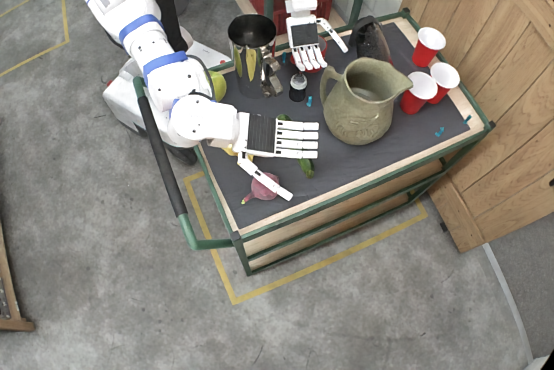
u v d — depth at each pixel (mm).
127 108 1712
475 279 1760
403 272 1787
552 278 1733
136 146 2049
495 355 1598
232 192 995
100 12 690
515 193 1265
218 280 1781
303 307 1732
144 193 1946
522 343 1606
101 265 1802
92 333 1671
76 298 1735
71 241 1846
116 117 1971
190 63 672
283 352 1653
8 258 1800
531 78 990
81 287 1757
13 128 2108
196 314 1720
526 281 1740
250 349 1659
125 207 1917
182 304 1737
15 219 1886
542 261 1776
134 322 1699
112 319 1702
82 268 1794
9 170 1999
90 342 1654
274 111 1085
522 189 1287
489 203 1446
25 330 1587
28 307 1704
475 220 1586
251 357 1645
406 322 1694
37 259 1804
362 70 947
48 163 2014
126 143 2056
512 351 1596
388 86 944
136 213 1905
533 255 1793
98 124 2105
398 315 1708
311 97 1053
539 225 1858
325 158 1030
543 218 1873
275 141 740
